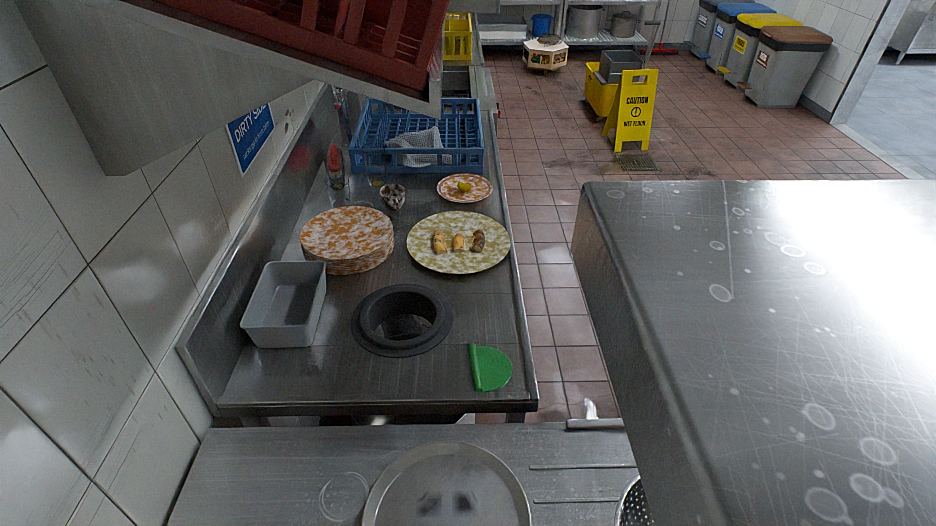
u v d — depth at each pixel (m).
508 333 1.229
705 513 0.081
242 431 1.013
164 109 0.688
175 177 0.945
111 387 0.764
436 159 1.864
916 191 0.154
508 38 5.482
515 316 1.275
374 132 2.121
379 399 1.059
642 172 3.662
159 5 0.602
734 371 0.099
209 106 0.687
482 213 1.646
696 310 0.113
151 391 0.864
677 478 0.091
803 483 0.081
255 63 0.651
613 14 5.582
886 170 3.713
